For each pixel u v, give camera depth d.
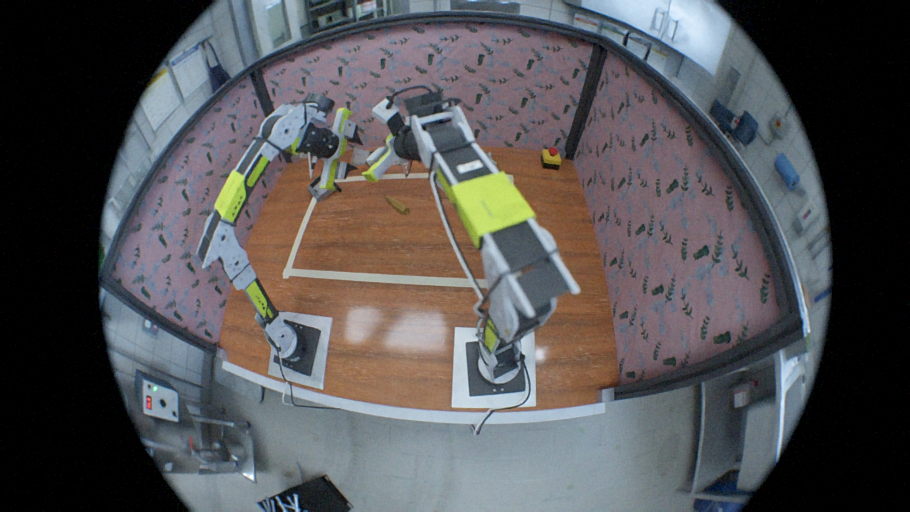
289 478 0.935
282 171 1.037
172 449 0.297
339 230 0.865
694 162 0.358
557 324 0.728
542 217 0.903
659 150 0.474
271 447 1.018
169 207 0.379
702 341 0.344
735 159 0.214
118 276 0.165
